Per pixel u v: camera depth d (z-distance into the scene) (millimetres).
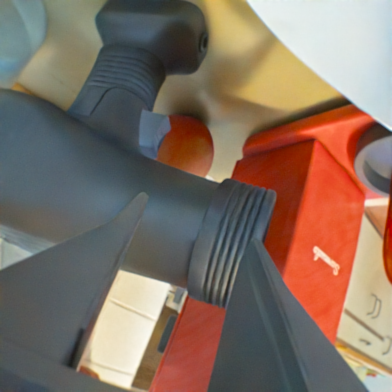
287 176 318
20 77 439
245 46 279
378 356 2154
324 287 298
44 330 55
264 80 306
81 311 62
